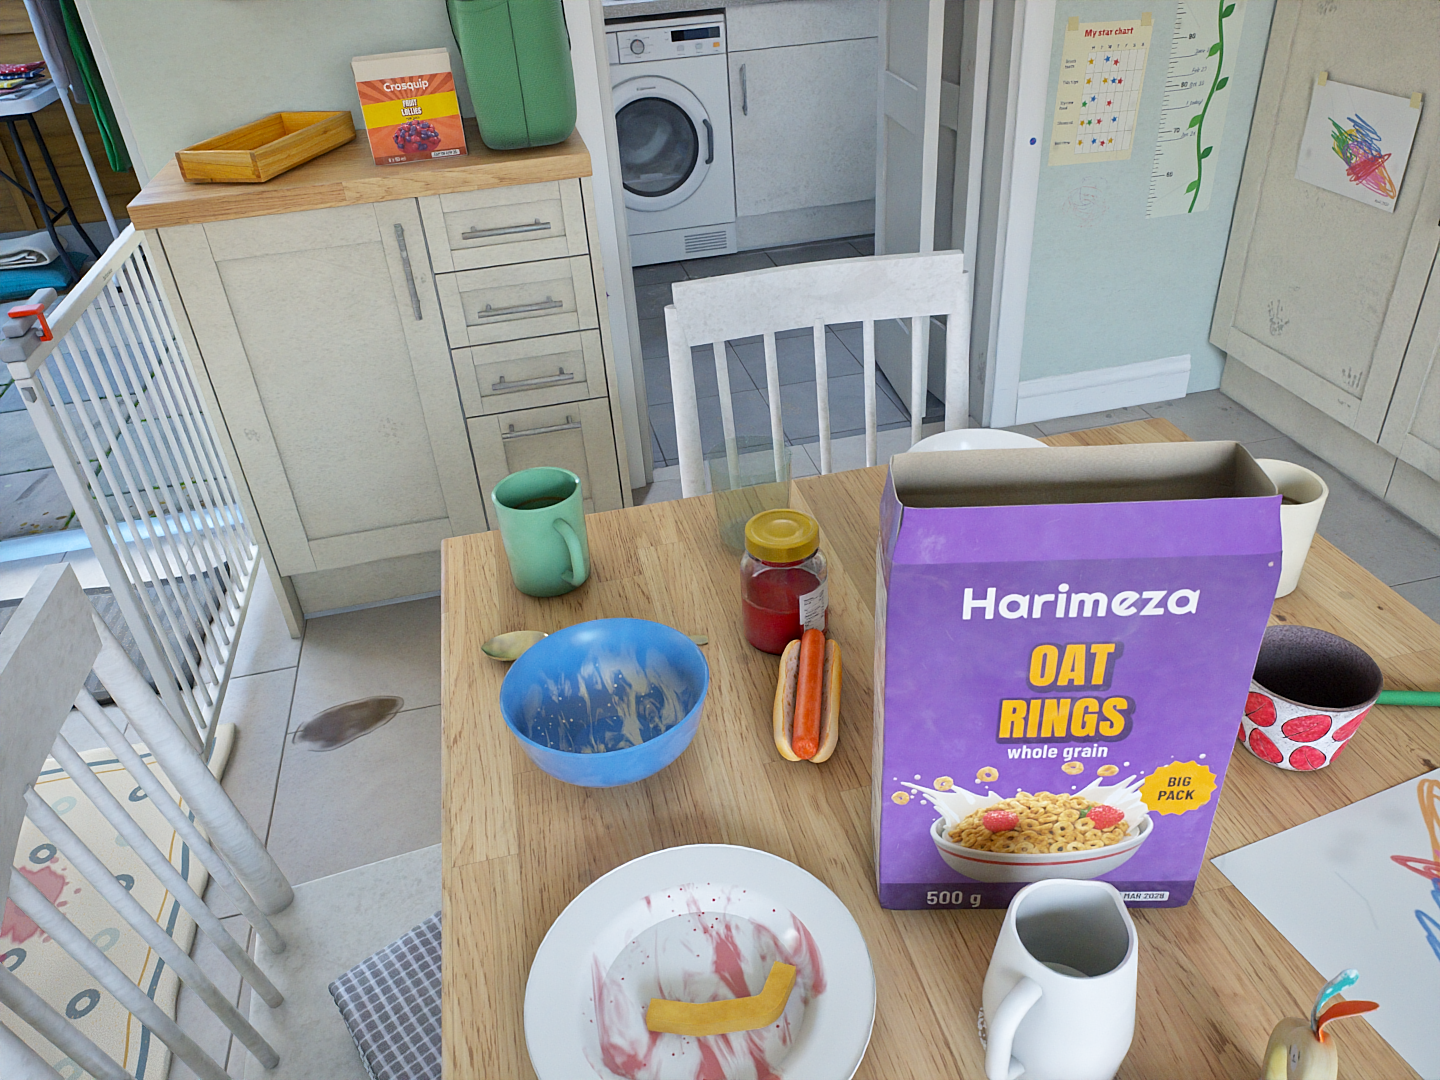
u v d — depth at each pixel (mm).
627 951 640
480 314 1875
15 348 1392
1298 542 860
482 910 678
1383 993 592
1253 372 2720
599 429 2092
